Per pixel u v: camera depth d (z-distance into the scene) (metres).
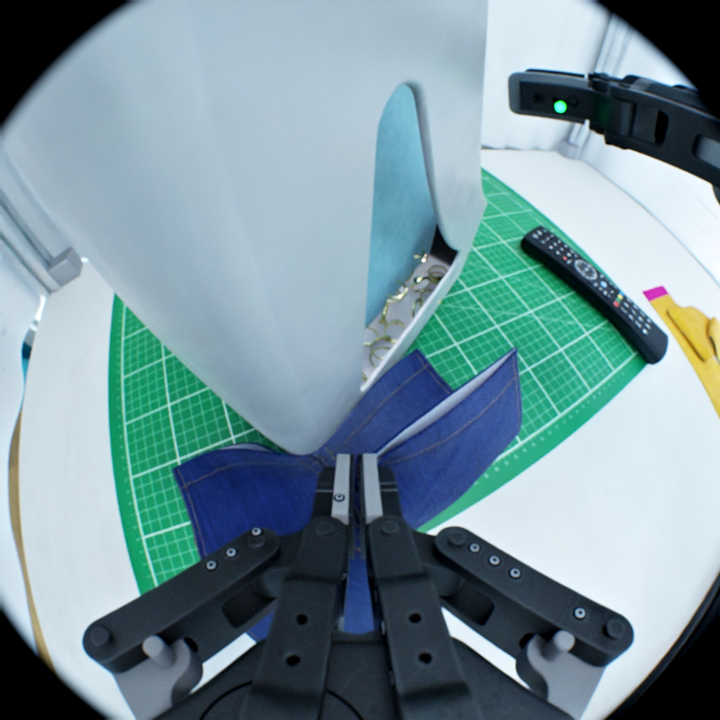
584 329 0.266
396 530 0.074
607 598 0.147
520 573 0.057
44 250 0.266
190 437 0.210
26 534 0.151
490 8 0.236
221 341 0.053
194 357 0.058
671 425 0.214
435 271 0.283
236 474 0.183
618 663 0.114
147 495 0.186
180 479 0.180
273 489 0.188
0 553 0.119
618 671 0.110
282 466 0.174
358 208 0.062
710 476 0.182
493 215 0.354
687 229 0.376
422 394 0.217
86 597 0.138
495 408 0.148
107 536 0.168
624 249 0.353
